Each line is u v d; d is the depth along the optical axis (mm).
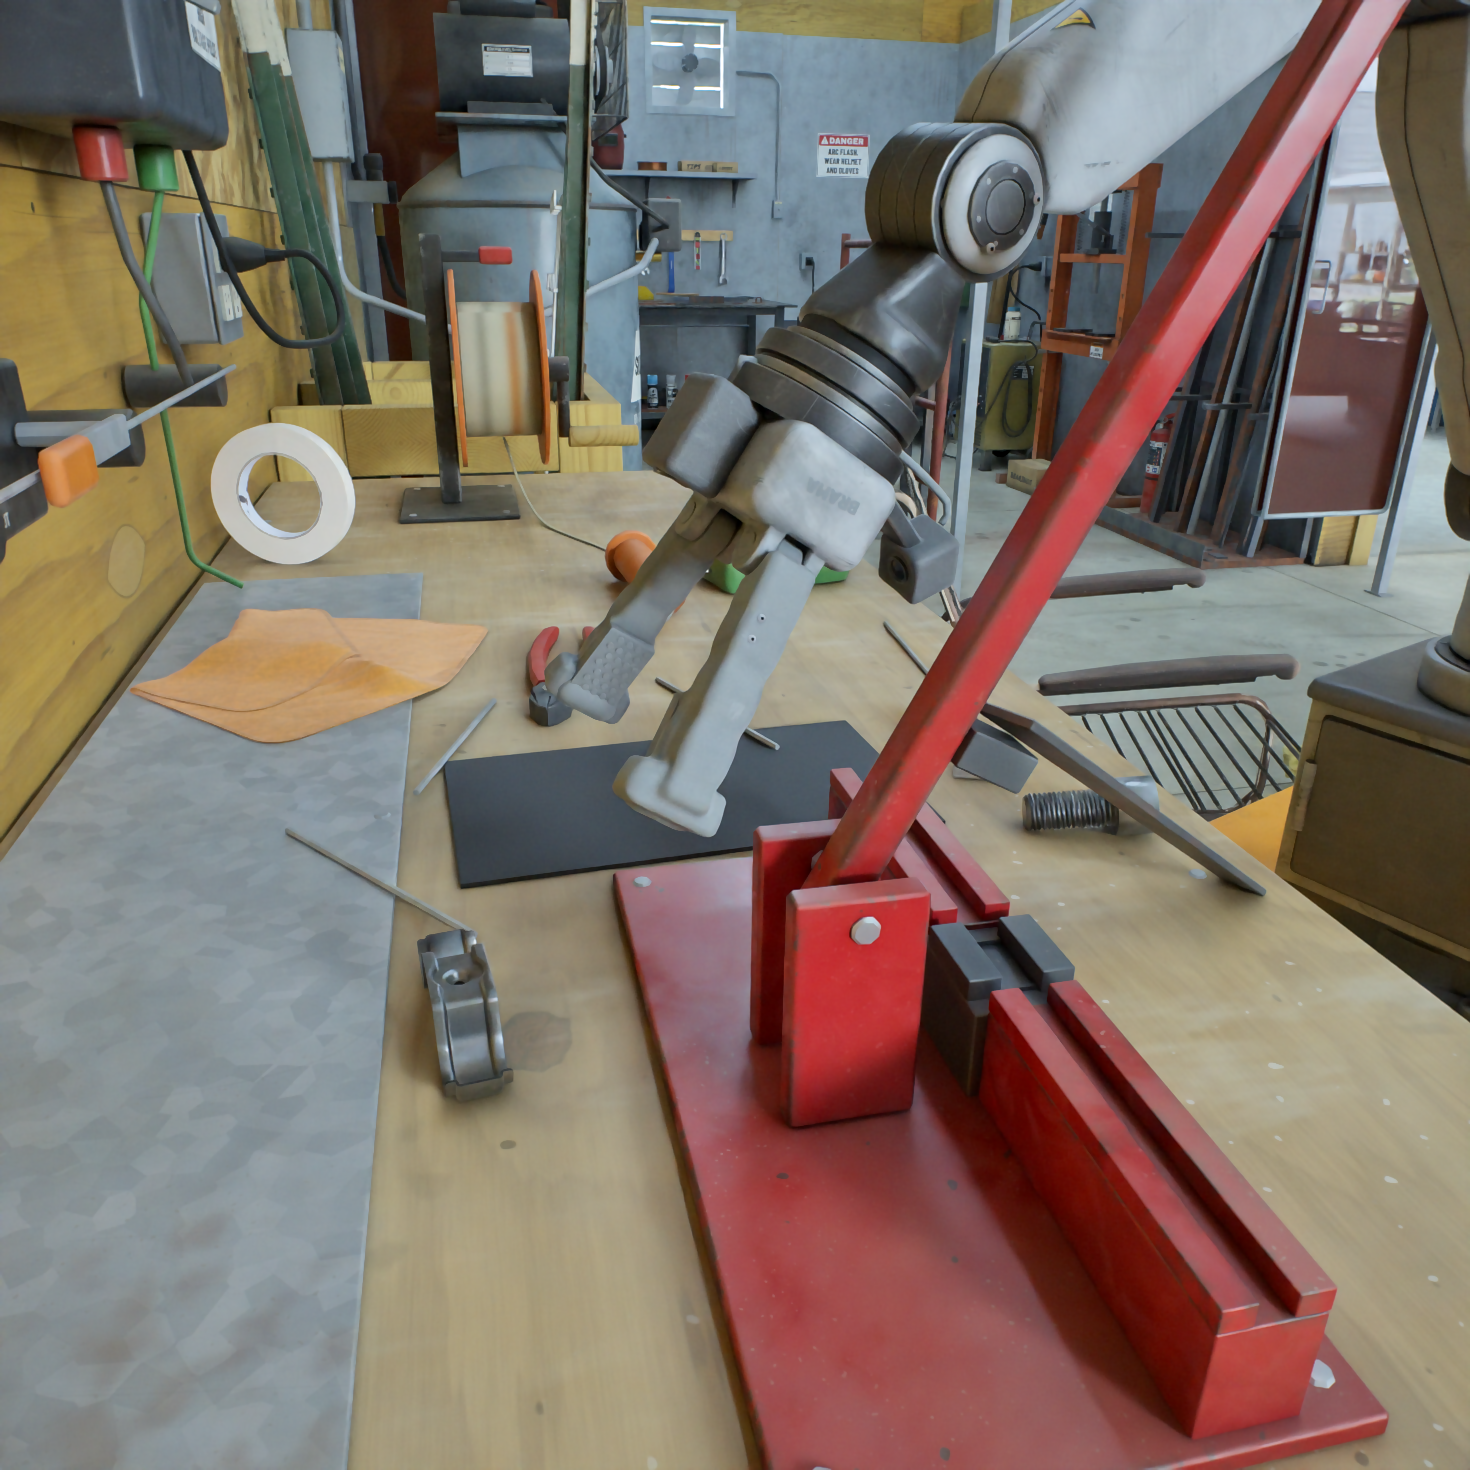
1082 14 381
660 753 368
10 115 614
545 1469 285
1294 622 4003
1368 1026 452
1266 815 1027
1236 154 323
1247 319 4762
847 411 378
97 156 653
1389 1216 363
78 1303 324
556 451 1594
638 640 460
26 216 697
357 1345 317
